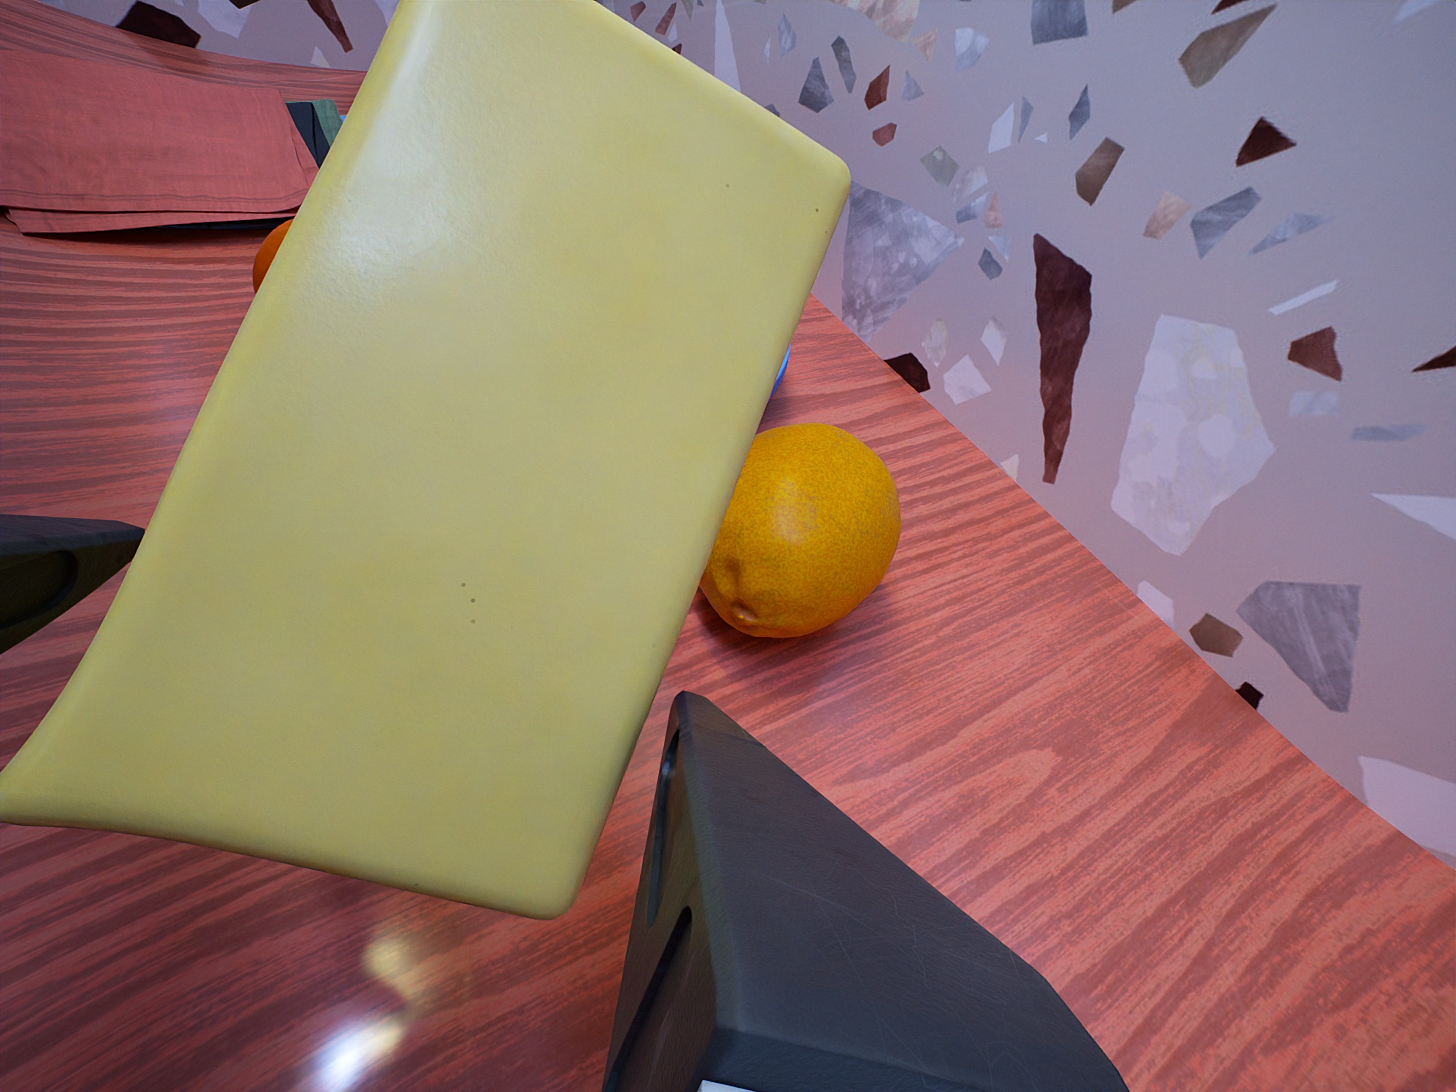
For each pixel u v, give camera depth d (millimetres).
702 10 523
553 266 84
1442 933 281
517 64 82
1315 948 264
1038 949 241
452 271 80
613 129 86
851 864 65
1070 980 236
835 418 415
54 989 188
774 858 62
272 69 560
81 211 378
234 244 403
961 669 313
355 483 77
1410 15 258
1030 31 341
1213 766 307
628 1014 65
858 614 321
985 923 243
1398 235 263
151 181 396
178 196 393
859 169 445
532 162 83
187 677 72
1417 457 270
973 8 361
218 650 73
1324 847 292
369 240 77
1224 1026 238
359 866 78
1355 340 275
